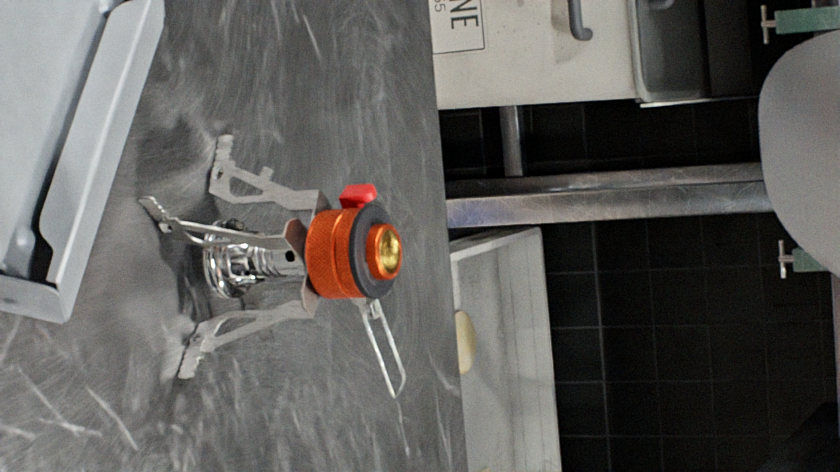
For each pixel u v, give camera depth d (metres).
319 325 0.686
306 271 0.578
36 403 0.512
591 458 2.839
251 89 0.643
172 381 0.583
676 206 2.038
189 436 0.592
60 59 0.313
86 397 0.536
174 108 0.592
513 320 2.612
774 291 2.658
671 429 2.766
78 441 0.531
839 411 1.932
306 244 0.570
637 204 2.061
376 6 0.748
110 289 0.552
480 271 2.542
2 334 0.498
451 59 2.151
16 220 0.298
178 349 0.588
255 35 0.648
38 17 0.307
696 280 2.717
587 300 2.810
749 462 2.709
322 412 0.684
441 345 0.797
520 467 2.639
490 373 2.561
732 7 2.470
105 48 0.319
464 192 2.801
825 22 1.878
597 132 2.768
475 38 2.130
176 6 0.596
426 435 0.777
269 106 0.655
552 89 2.093
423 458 0.773
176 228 0.577
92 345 0.541
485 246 2.371
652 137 2.725
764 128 0.129
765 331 2.673
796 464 2.095
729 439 2.721
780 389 2.671
